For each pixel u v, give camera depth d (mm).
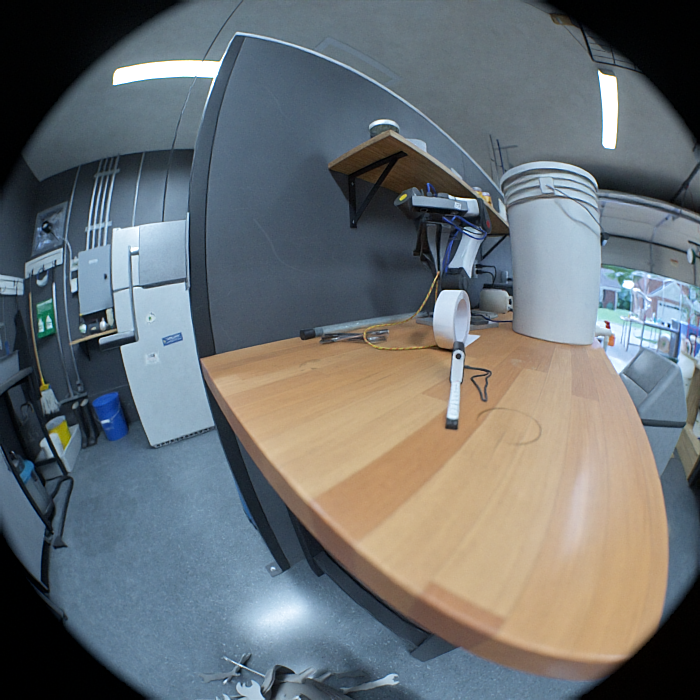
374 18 376
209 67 517
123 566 442
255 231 484
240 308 504
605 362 318
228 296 478
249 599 555
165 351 1380
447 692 184
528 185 405
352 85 507
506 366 333
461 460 152
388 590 85
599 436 140
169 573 542
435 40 529
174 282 435
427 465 152
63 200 628
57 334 957
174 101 717
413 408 231
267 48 263
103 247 1166
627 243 2253
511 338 523
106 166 879
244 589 594
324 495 130
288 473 148
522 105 983
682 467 503
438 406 232
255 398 262
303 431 198
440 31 429
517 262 532
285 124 434
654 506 52
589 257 375
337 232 640
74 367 1181
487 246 1460
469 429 188
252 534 878
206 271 433
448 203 420
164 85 482
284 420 216
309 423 211
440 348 448
